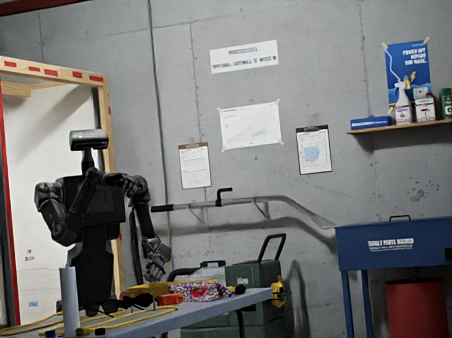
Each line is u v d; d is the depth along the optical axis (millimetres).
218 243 7371
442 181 6769
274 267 6930
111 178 4588
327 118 7063
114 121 7684
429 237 6240
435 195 6786
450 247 6193
